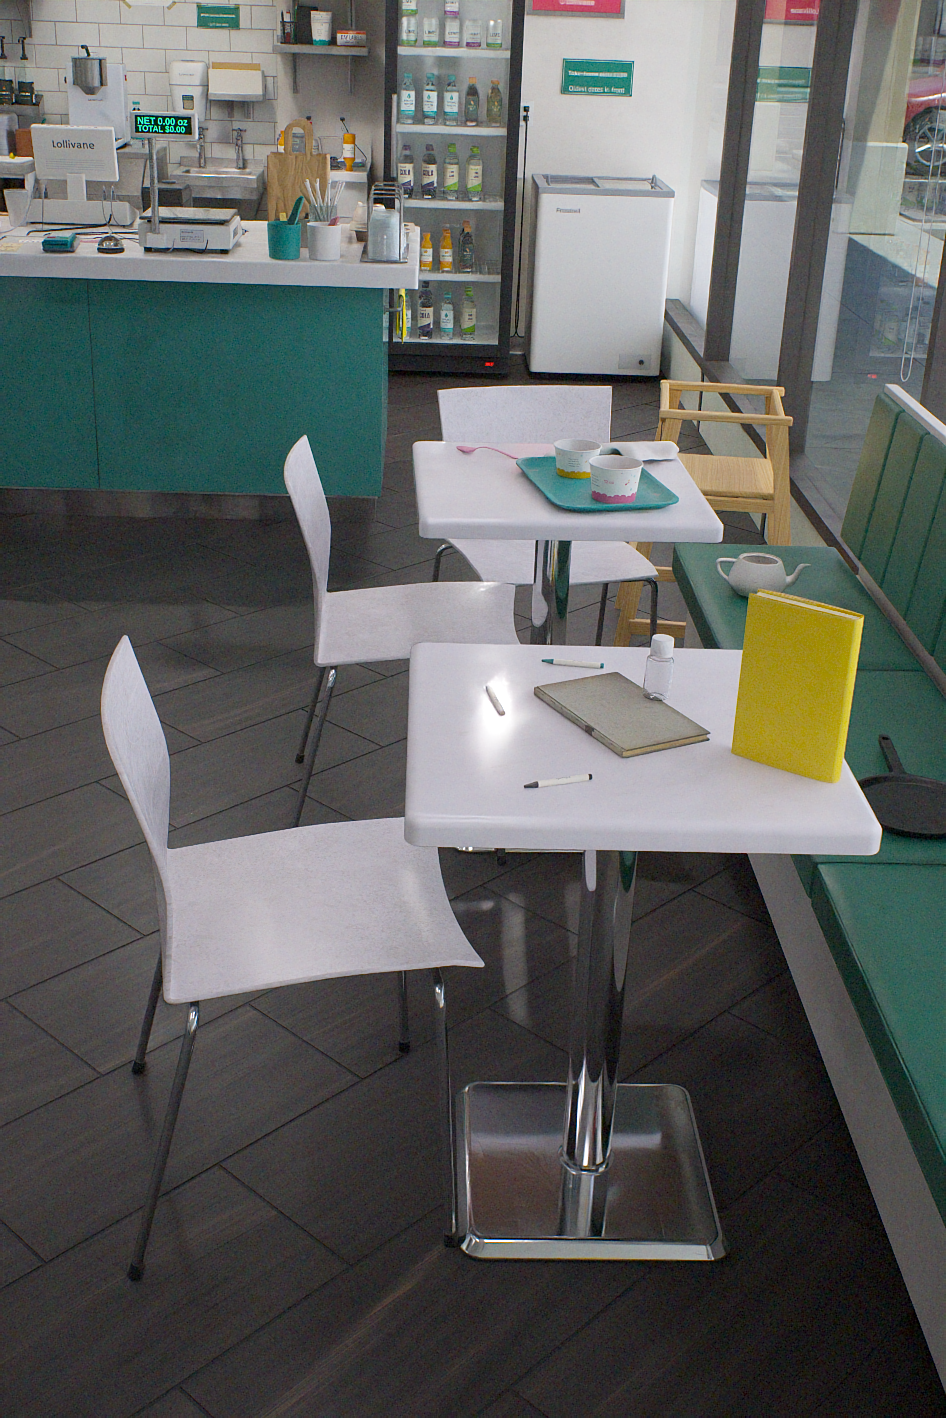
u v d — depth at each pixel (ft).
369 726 13.015
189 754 12.424
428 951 7.214
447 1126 7.379
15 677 13.669
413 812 6.310
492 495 10.337
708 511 10.183
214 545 17.068
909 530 11.361
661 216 23.962
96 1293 7.295
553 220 23.949
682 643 14.947
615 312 24.525
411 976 9.736
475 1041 9.154
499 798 6.443
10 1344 7.006
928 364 12.238
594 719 7.085
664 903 10.629
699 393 22.300
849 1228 7.860
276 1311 7.235
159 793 7.693
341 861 7.981
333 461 17.614
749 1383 6.954
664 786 6.594
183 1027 9.177
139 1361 6.945
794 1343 7.171
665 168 25.629
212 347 17.077
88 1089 8.633
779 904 9.706
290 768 12.265
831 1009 8.460
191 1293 7.316
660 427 14.773
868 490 12.393
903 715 9.954
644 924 10.377
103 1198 7.865
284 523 17.857
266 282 16.462
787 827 6.328
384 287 16.510
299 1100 8.612
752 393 14.518
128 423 17.390
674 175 25.676
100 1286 7.335
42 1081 8.682
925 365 12.311
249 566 16.492
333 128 25.268
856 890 7.932
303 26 24.372
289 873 7.891
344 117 25.167
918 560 11.099
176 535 17.332
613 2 24.591
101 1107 8.499
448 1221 7.592
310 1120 8.463
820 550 12.884
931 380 12.197
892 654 10.857
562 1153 8.106
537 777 6.628
